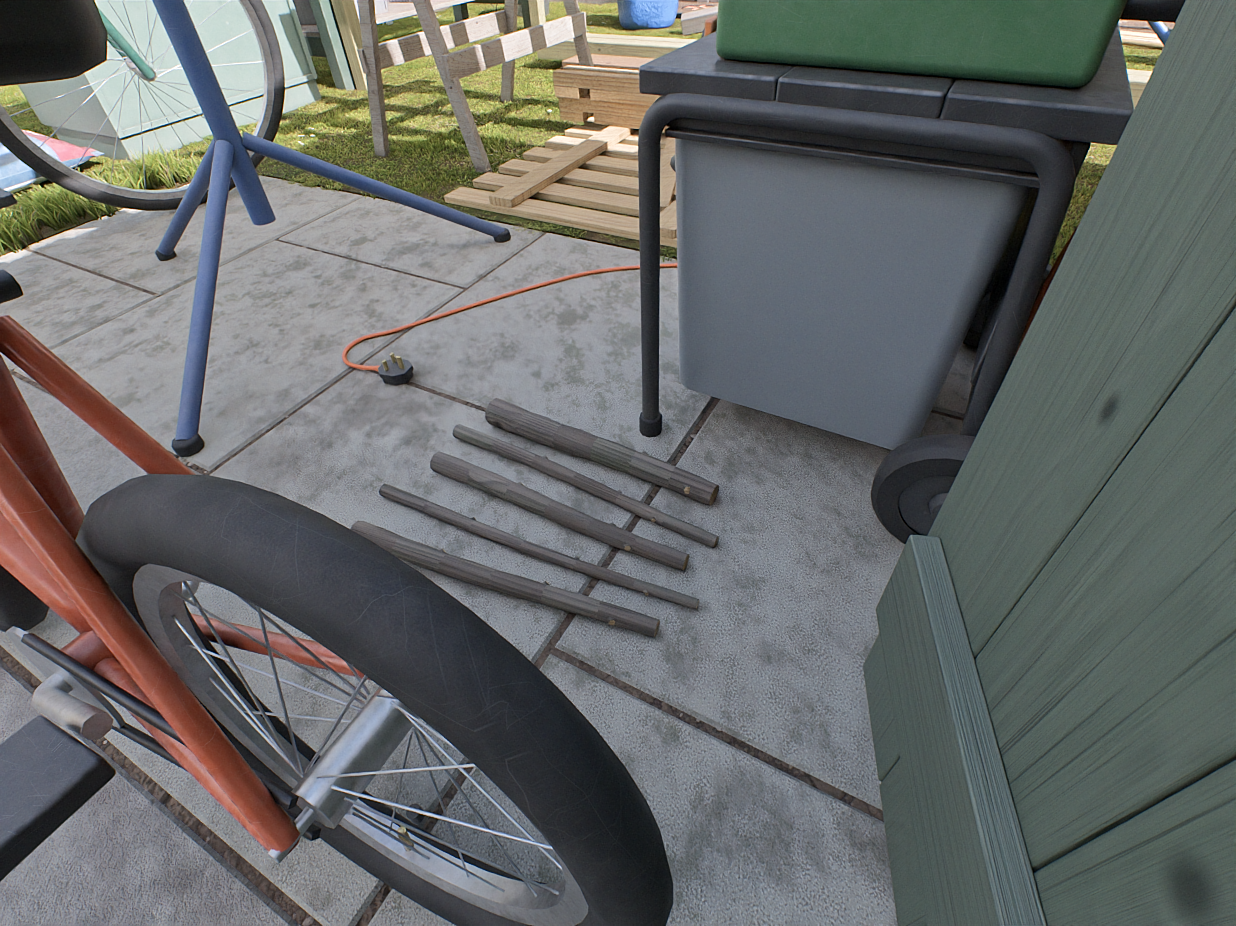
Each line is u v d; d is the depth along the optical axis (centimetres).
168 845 53.3
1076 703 26.9
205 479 27.6
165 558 26.4
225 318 120.1
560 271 128.7
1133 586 24.0
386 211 156.5
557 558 72.8
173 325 119.0
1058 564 29.2
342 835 49.0
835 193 60.2
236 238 148.2
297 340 113.1
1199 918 19.5
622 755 57.6
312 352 110.0
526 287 122.6
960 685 35.7
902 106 50.0
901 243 60.2
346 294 125.2
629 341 108.4
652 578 71.9
